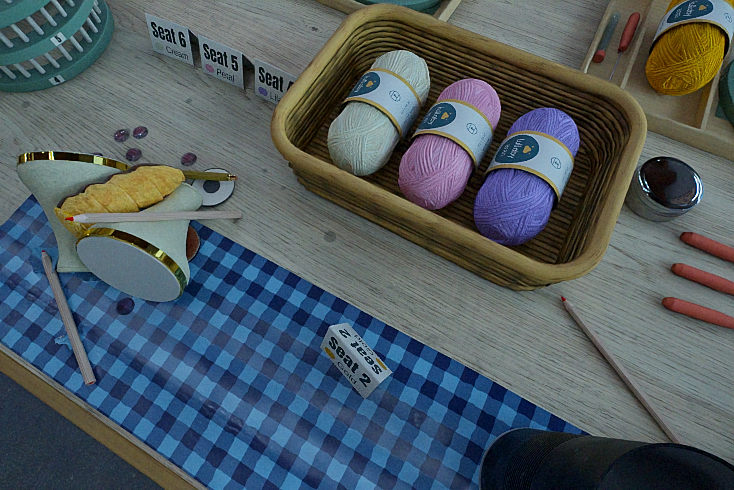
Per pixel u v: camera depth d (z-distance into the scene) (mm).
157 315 435
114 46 586
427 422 391
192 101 546
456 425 389
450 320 430
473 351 417
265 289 444
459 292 441
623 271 448
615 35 577
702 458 209
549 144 408
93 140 524
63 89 557
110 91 555
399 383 405
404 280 447
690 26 485
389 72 447
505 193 394
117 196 397
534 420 391
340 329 394
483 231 425
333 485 371
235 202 487
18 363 420
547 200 401
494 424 390
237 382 407
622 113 441
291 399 401
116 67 571
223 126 530
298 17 604
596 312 431
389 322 430
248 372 411
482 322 428
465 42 470
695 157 502
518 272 382
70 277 452
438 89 543
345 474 375
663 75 496
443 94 460
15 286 448
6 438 1078
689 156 503
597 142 480
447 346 419
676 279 443
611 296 437
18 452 1065
